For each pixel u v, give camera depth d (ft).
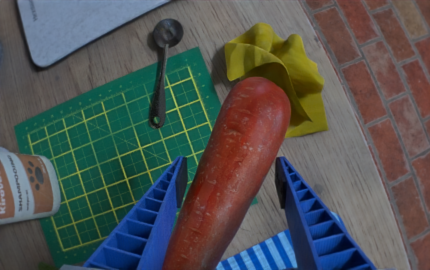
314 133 1.206
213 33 1.268
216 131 0.628
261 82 0.628
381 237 1.150
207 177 0.602
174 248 0.596
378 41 4.066
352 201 1.172
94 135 1.248
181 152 1.220
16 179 0.959
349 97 4.022
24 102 1.293
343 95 1.213
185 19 1.281
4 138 1.284
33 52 1.250
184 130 1.228
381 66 4.029
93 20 1.245
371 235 1.154
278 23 1.256
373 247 1.148
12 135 1.282
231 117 0.612
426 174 3.851
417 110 3.946
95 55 1.291
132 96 1.253
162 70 1.226
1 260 1.232
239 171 0.590
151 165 1.223
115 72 1.277
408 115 3.943
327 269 0.359
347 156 1.190
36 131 1.266
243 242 1.183
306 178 1.192
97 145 1.243
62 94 1.284
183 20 1.281
